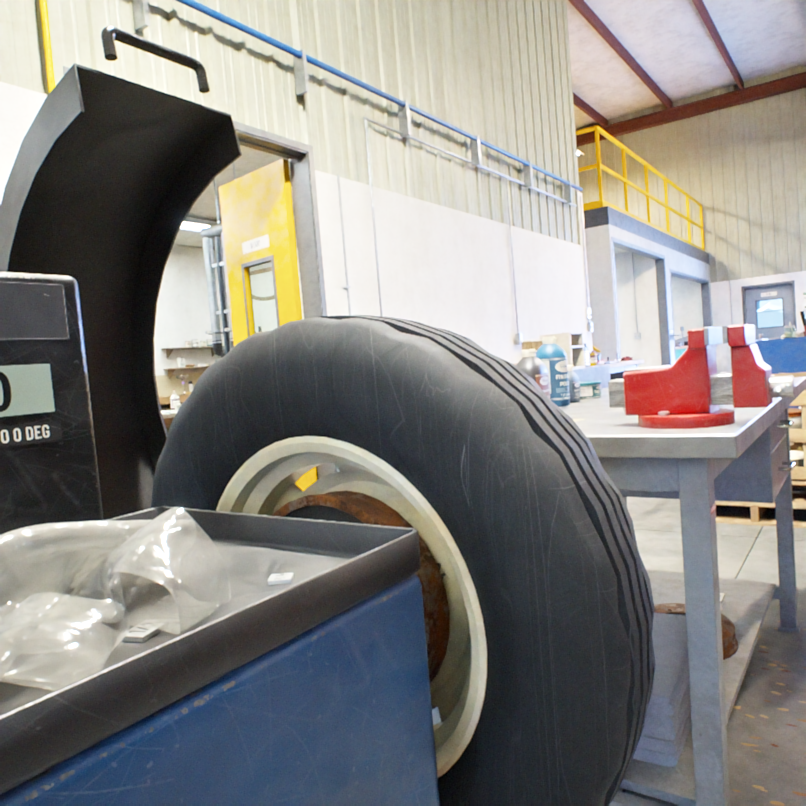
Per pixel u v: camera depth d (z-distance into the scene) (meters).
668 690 1.374
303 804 0.435
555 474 0.625
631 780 1.329
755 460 1.912
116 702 0.331
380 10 4.867
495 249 6.184
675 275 12.377
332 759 0.459
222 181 7.619
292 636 0.433
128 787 0.335
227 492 0.890
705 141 14.523
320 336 0.756
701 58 12.650
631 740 0.644
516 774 0.652
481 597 0.680
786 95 13.581
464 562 0.691
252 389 0.811
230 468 0.880
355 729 0.480
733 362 1.163
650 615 0.677
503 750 0.662
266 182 4.311
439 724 0.814
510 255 6.441
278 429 0.818
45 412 0.692
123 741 0.336
